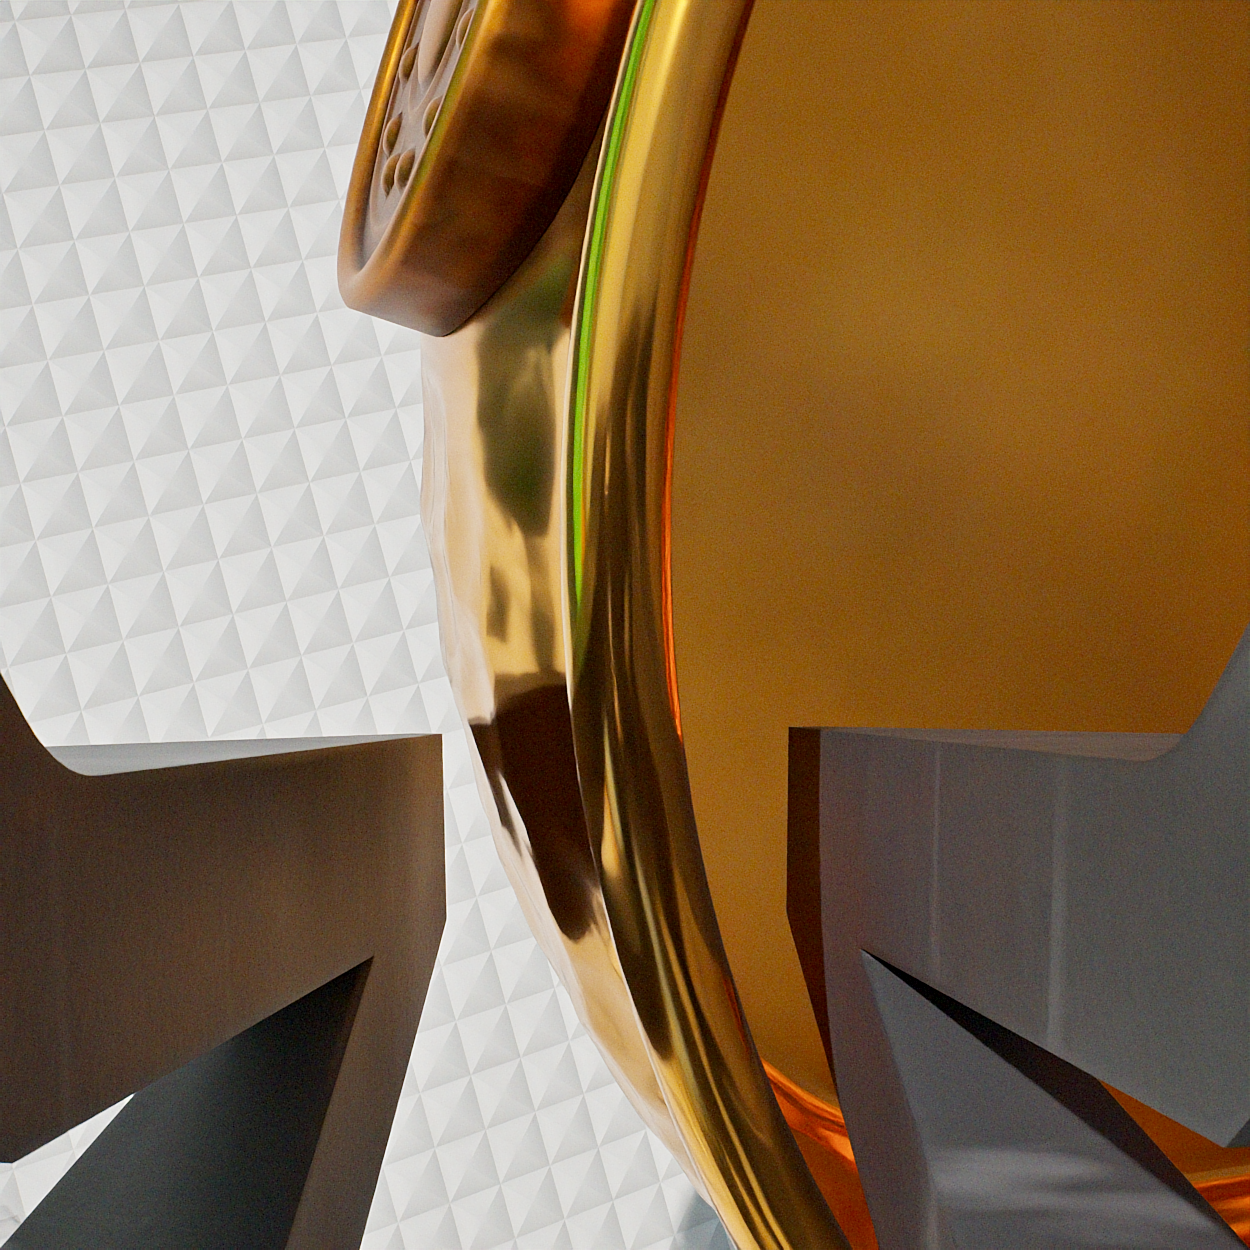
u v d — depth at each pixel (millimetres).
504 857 111
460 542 101
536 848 101
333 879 90
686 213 78
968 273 135
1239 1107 54
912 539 137
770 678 136
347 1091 92
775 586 135
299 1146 87
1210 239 140
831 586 136
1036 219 136
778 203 130
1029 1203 84
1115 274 138
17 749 55
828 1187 133
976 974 78
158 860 67
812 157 130
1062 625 142
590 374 79
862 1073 97
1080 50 135
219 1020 73
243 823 76
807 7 129
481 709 104
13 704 55
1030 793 71
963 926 80
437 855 113
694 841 83
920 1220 87
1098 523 141
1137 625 144
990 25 133
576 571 80
